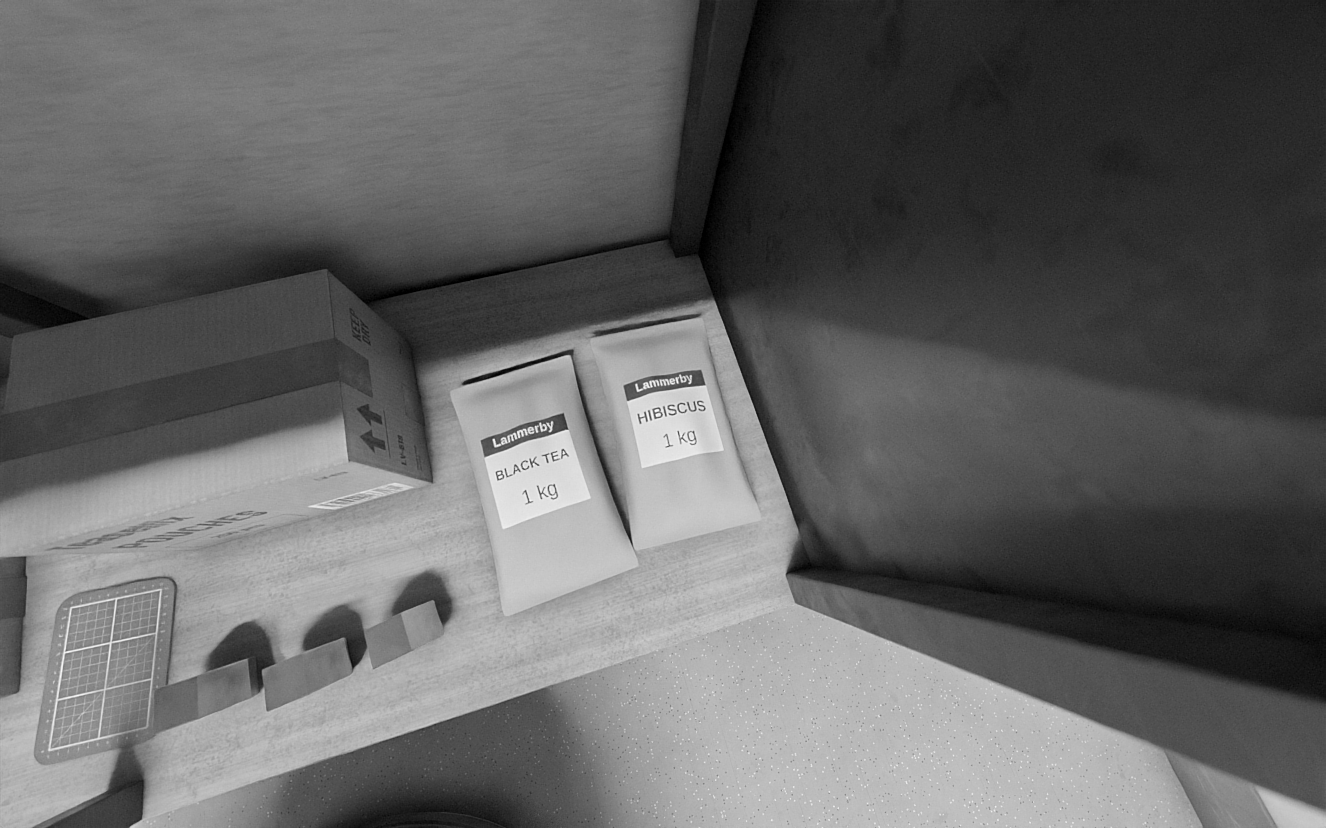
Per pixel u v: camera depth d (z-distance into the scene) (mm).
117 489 379
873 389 363
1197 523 179
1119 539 209
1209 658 156
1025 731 685
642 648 524
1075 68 180
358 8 347
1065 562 239
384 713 493
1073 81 182
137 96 361
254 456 393
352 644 511
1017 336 233
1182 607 192
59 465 383
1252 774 144
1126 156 172
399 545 545
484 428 525
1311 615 155
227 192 456
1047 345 219
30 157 380
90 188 416
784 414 550
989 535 284
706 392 554
